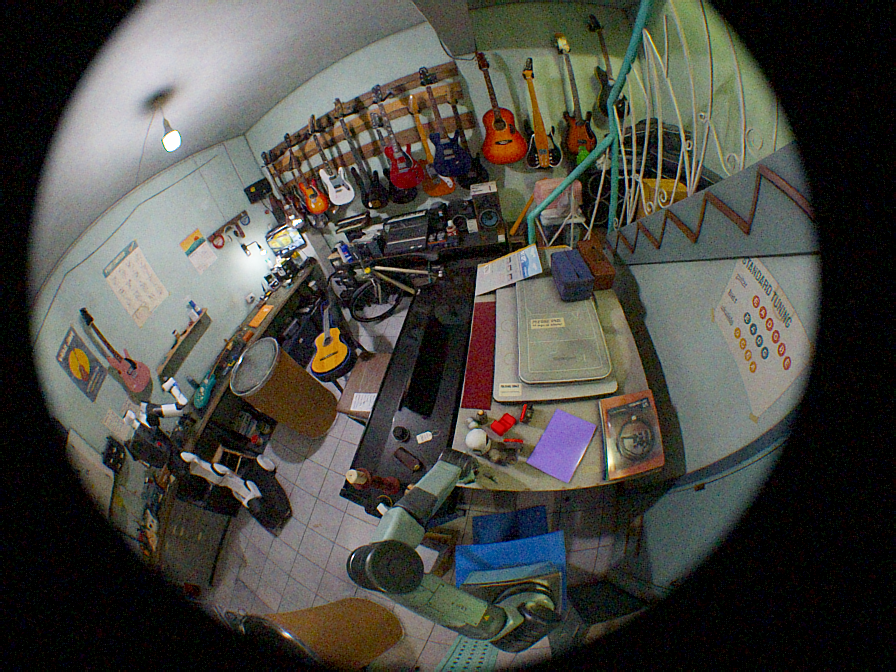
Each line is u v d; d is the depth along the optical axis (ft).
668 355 2.193
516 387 2.623
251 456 5.265
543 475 1.781
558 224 5.124
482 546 1.434
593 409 2.108
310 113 6.581
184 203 5.305
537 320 3.114
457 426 2.596
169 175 4.517
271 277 8.831
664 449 1.663
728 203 0.848
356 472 1.682
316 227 9.231
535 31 3.586
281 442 5.887
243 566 1.860
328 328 6.828
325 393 6.339
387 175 7.356
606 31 2.695
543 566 0.844
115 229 2.764
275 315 7.334
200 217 6.008
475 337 3.593
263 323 6.985
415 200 8.202
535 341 2.871
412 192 7.567
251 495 3.465
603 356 2.308
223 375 5.306
